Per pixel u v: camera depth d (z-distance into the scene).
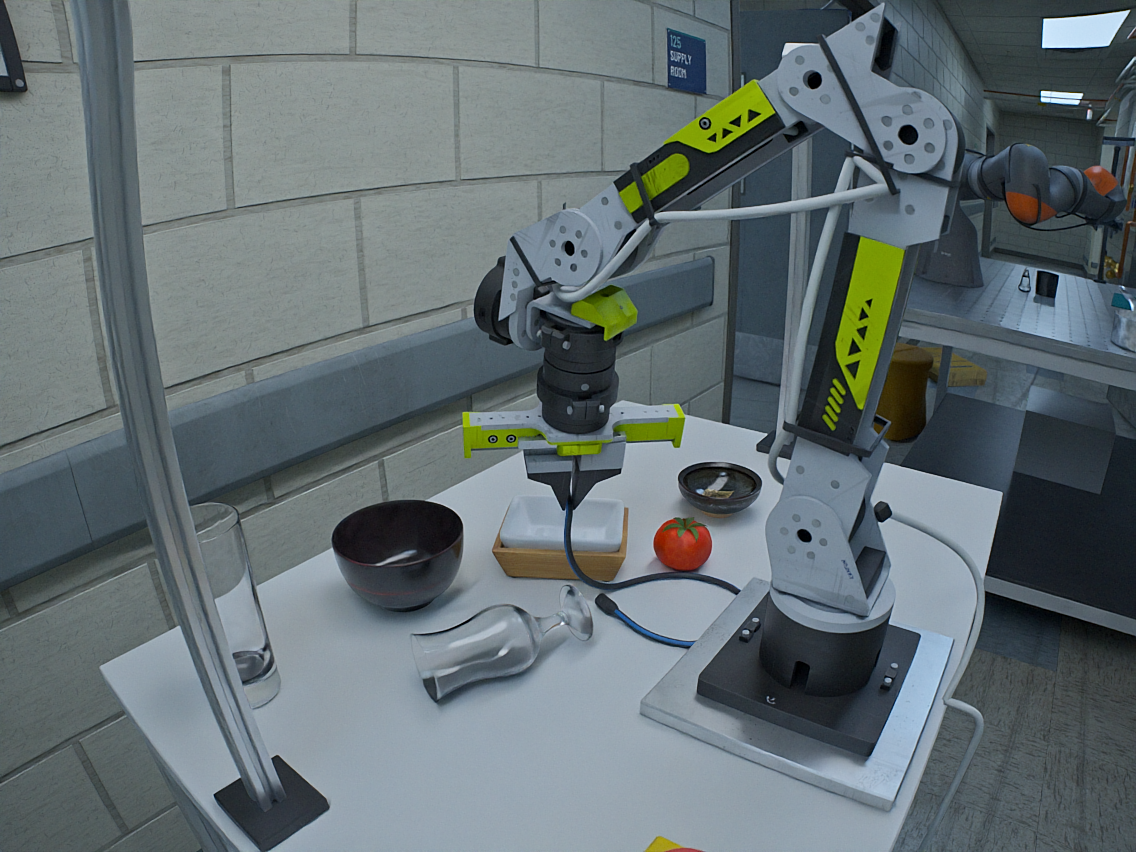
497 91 1.116
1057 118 9.607
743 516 0.782
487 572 0.688
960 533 0.721
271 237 0.861
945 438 2.595
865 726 0.434
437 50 0.991
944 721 1.511
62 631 0.707
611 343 0.530
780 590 0.483
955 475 2.283
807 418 0.428
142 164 0.686
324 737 0.473
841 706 0.456
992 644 1.760
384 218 1.003
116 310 0.269
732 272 1.964
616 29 1.324
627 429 0.603
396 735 0.480
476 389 1.210
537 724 0.495
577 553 0.650
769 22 3.235
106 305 0.275
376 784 0.434
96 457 0.698
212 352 0.830
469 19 1.022
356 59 0.886
